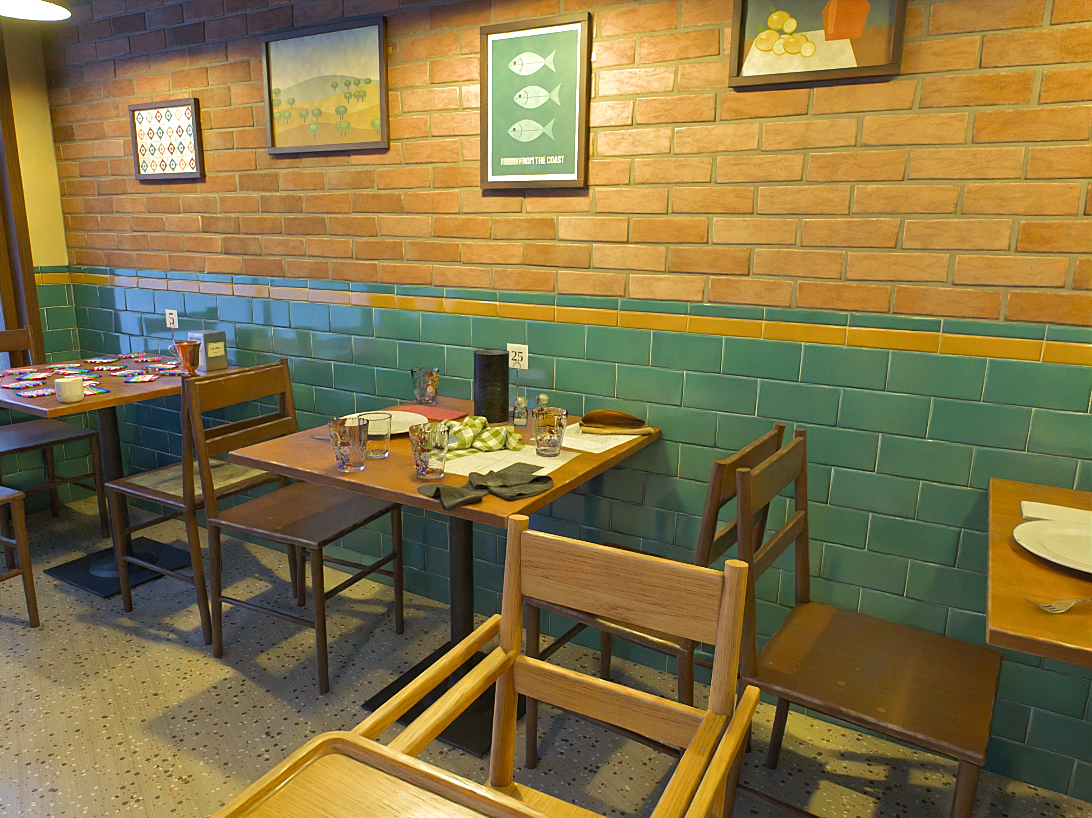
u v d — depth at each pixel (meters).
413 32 2.282
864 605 1.937
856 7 1.682
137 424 3.399
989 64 1.588
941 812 1.730
